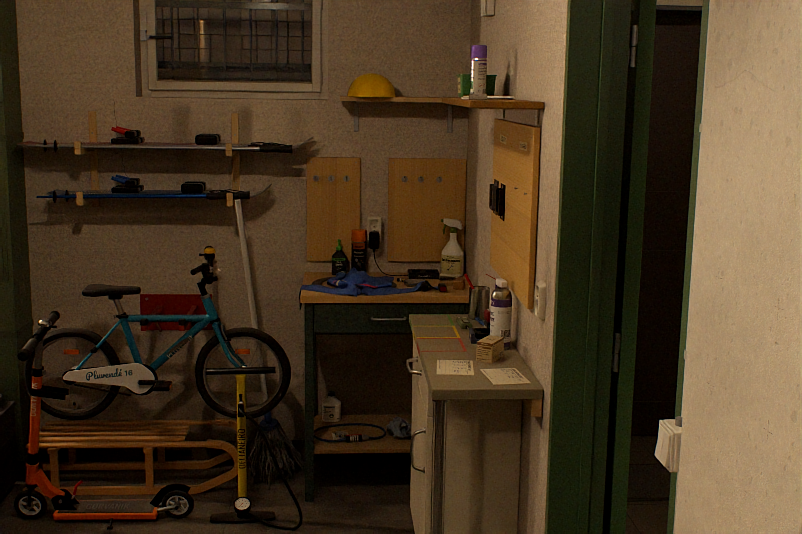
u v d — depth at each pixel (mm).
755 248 1223
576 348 2557
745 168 1254
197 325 4005
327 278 4164
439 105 4258
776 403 1163
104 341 3998
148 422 4304
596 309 2530
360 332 3913
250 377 4418
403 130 4267
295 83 4310
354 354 4430
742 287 1262
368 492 4145
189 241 4291
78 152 3930
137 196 4000
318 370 4432
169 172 4233
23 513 3830
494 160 3420
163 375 4390
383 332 3919
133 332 4346
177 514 3860
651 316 4758
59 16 4090
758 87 1217
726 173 1316
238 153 4218
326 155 4264
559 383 2571
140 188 4119
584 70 2431
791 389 1125
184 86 4280
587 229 2503
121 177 4157
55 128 4169
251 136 4229
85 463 4329
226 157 4238
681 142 4616
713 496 1357
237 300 4352
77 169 4206
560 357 2559
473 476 3017
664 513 3987
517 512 3047
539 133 2732
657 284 4731
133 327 4343
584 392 2571
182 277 4317
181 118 4196
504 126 3217
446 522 3038
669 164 4631
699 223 1413
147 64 4273
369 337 4421
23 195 4176
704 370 1392
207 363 4050
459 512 3035
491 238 3480
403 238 4335
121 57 4136
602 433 2604
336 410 4338
